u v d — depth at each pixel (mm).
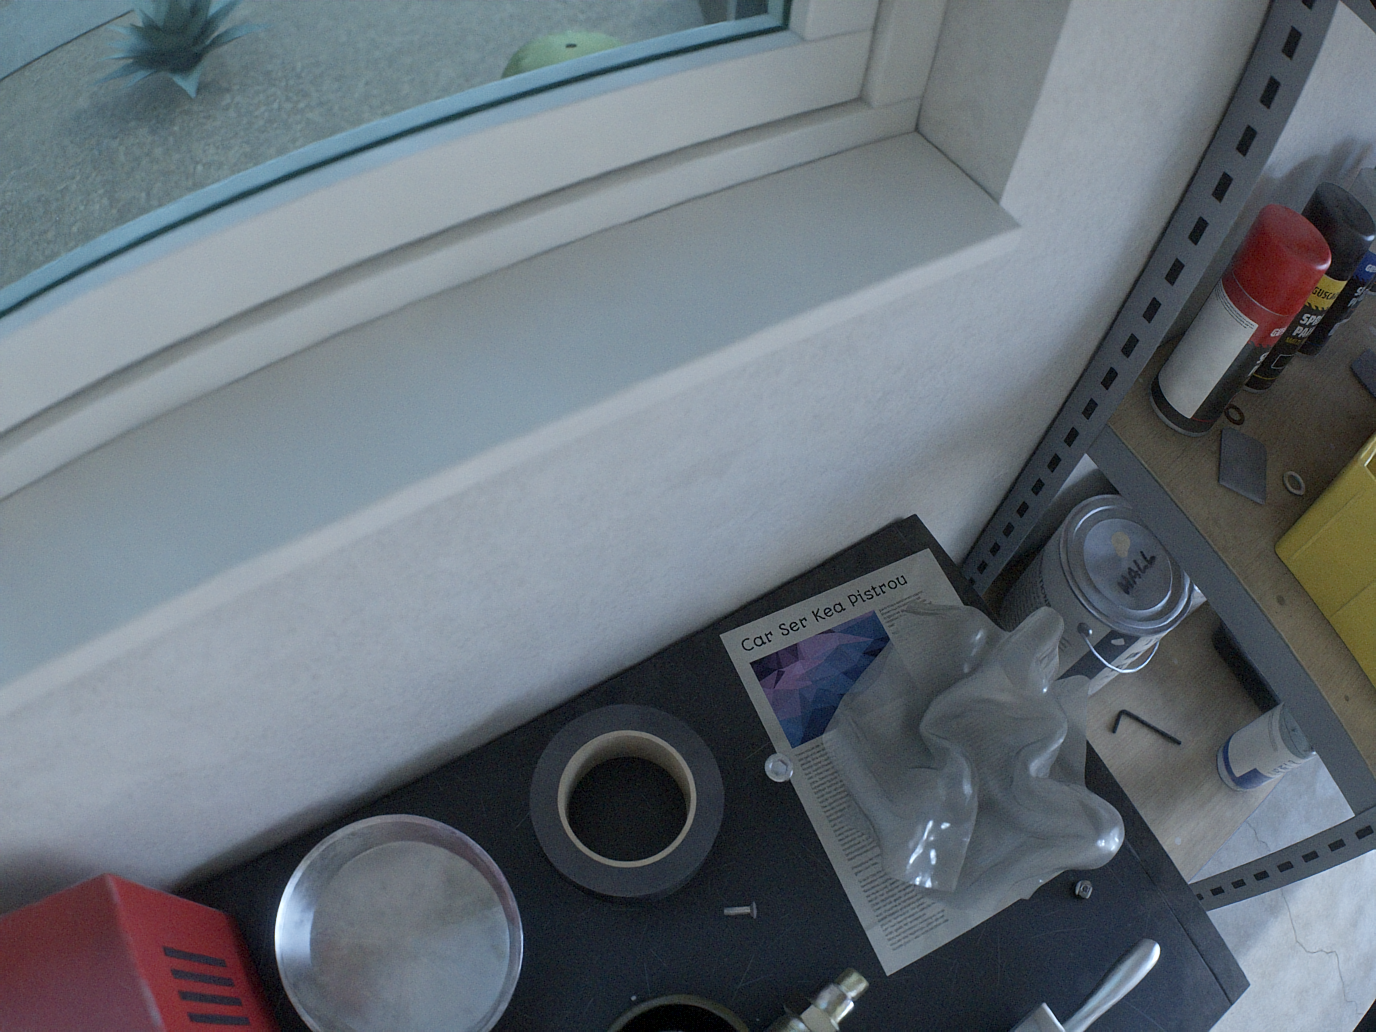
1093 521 886
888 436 528
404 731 481
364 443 293
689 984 483
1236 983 474
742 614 613
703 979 485
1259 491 610
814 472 508
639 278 340
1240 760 878
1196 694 981
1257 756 848
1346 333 732
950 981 486
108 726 318
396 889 491
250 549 269
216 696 348
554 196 336
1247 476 617
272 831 492
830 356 411
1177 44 351
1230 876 675
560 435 308
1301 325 597
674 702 577
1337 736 519
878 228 364
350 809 531
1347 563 520
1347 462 641
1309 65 356
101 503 275
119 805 369
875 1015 475
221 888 490
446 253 320
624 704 526
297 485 283
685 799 539
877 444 528
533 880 511
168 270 263
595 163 335
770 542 557
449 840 494
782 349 383
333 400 302
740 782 551
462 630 425
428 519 338
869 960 493
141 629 258
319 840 514
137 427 294
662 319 329
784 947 496
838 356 415
